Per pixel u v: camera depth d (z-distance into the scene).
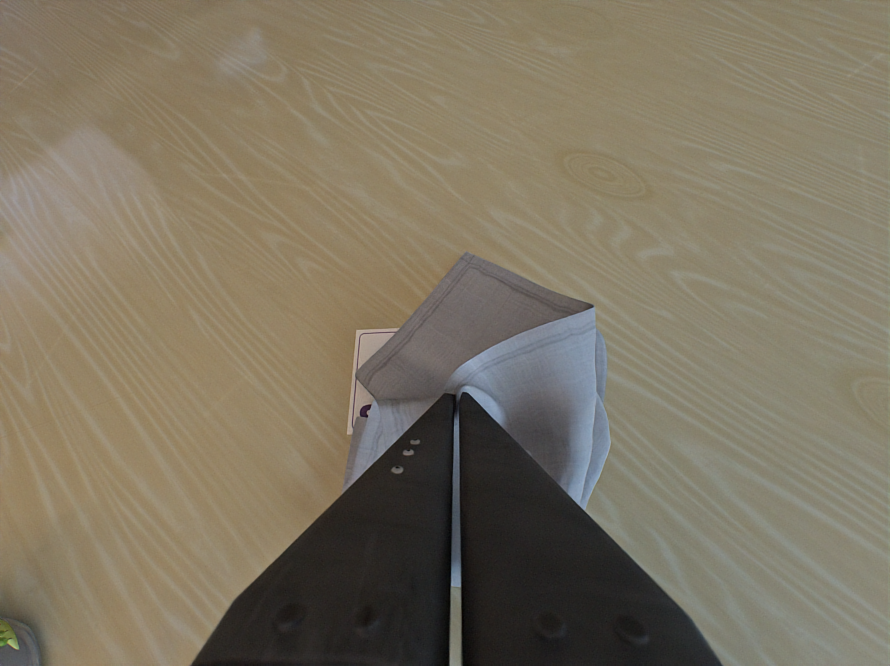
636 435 0.195
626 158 0.265
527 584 0.063
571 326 0.179
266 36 0.369
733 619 0.162
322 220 0.272
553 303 0.214
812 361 0.200
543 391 0.179
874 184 0.237
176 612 0.185
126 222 0.291
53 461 0.222
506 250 0.246
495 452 0.112
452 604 0.175
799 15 0.303
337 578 0.064
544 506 0.085
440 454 0.112
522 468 0.102
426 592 0.063
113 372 0.241
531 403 0.184
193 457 0.214
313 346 0.233
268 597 0.061
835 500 0.175
